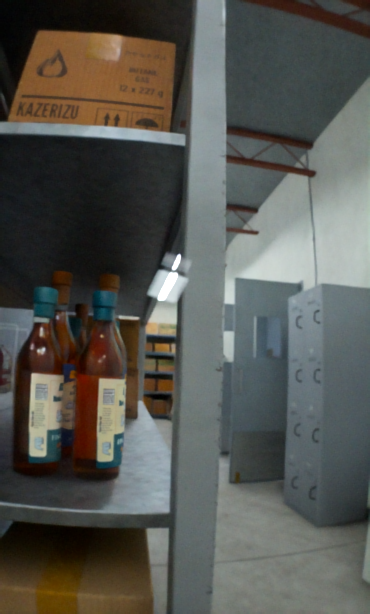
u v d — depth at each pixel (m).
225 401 4.969
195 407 0.324
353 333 2.613
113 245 0.771
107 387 0.441
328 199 3.417
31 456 0.409
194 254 0.349
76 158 0.439
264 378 3.672
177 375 0.341
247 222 6.033
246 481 3.453
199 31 0.405
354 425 2.489
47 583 0.344
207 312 0.341
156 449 0.648
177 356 0.349
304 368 2.804
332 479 2.389
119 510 0.336
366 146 2.765
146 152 0.428
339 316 2.616
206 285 0.345
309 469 2.530
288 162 4.170
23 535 0.460
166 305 9.529
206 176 0.366
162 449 0.651
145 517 0.334
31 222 0.647
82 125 0.396
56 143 0.405
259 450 3.530
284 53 2.541
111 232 0.697
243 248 6.180
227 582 1.623
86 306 0.847
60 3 0.551
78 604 0.330
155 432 0.840
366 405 2.533
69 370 0.533
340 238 3.187
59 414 0.446
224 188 0.367
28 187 0.512
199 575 0.295
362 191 2.843
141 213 0.608
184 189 0.384
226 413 4.942
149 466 0.522
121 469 0.494
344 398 2.511
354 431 2.481
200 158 0.369
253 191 4.961
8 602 0.316
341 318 2.616
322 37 2.324
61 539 0.467
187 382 0.326
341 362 2.555
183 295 0.341
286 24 2.250
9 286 1.031
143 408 1.385
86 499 0.358
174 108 0.847
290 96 3.047
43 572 0.367
